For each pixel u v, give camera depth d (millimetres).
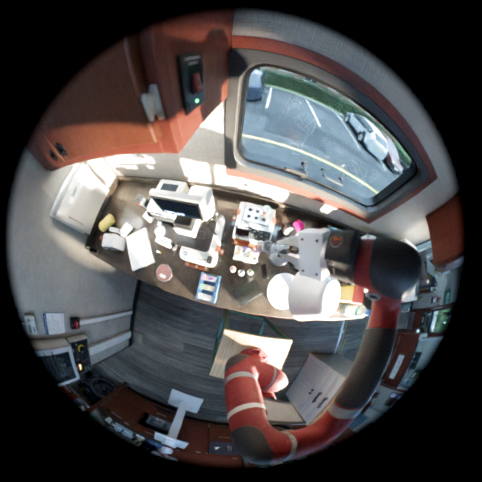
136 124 115
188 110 152
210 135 453
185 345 1286
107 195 739
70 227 463
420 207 278
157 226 747
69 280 457
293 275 715
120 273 1069
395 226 538
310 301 350
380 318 152
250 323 1421
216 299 660
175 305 1424
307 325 1426
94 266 723
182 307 1424
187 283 672
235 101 297
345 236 177
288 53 106
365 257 153
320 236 239
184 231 416
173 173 721
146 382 1000
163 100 100
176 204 316
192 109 160
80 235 562
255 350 681
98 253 653
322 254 231
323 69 115
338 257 178
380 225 614
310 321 1442
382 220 565
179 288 661
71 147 115
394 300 115
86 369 290
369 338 146
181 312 1406
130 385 903
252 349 683
